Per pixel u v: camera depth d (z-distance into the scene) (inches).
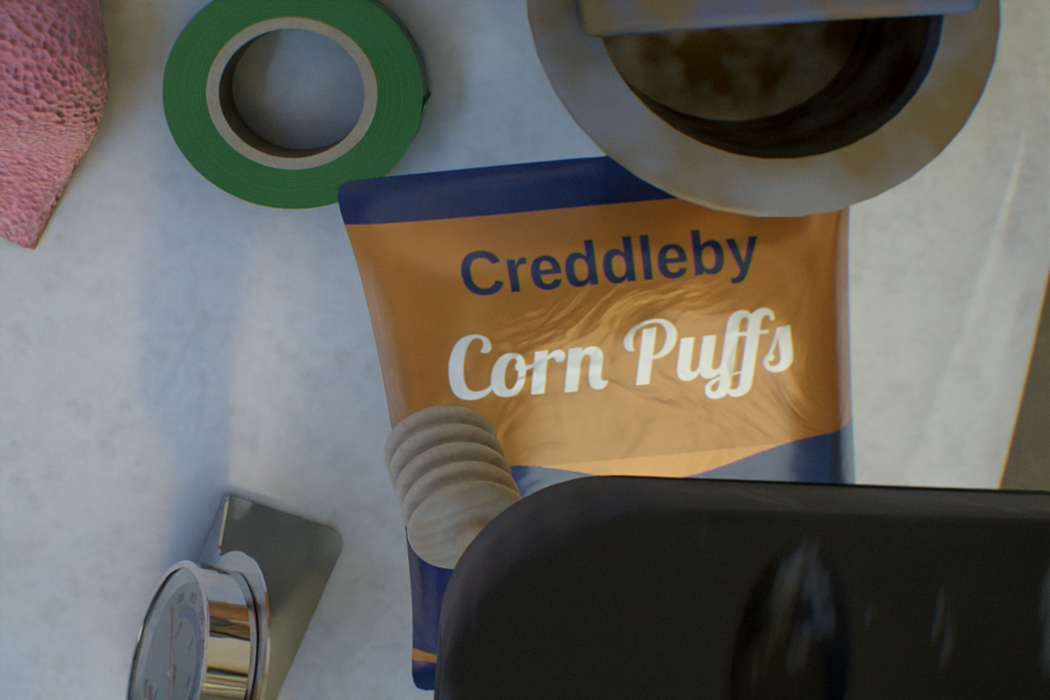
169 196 16.09
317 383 16.52
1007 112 14.58
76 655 17.95
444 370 14.75
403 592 17.14
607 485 3.30
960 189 14.91
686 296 14.16
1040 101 14.48
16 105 14.26
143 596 17.58
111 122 15.92
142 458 17.05
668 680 2.69
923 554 2.64
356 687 17.59
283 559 17.16
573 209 14.45
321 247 16.05
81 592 17.67
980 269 15.14
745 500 2.93
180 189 16.05
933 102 11.86
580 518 2.81
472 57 15.22
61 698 18.17
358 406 16.54
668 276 14.13
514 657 2.71
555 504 3.20
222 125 15.03
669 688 2.69
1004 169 14.77
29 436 17.15
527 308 14.40
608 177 14.53
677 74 14.84
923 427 15.76
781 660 2.75
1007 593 2.63
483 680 2.72
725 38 14.67
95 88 14.65
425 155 15.60
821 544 2.66
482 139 15.47
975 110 14.63
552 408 14.67
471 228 14.57
